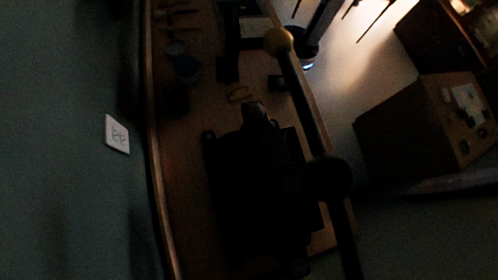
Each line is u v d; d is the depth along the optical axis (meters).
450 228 0.428
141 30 0.778
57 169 0.204
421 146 1.136
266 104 0.788
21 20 0.155
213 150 0.517
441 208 0.584
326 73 2.031
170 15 0.862
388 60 2.285
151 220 0.510
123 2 0.553
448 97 0.992
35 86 0.182
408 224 0.596
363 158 1.758
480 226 0.350
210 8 0.937
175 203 0.628
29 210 0.146
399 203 0.868
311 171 0.215
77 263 0.191
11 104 0.144
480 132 1.000
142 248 0.399
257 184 0.492
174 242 0.570
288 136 0.556
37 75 0.186
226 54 0.614
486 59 1.439
